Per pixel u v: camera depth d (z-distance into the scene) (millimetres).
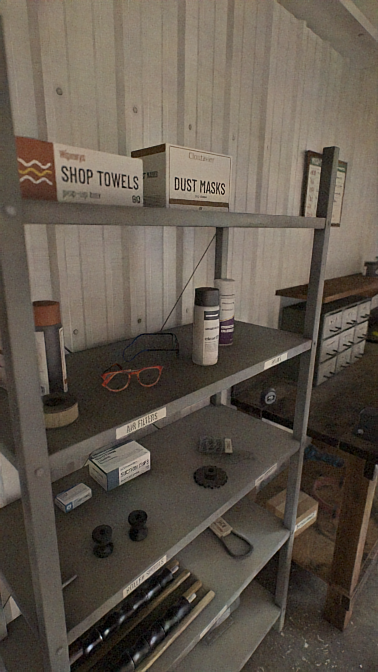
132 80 1017
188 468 1130
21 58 812
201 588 1160
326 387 1770
